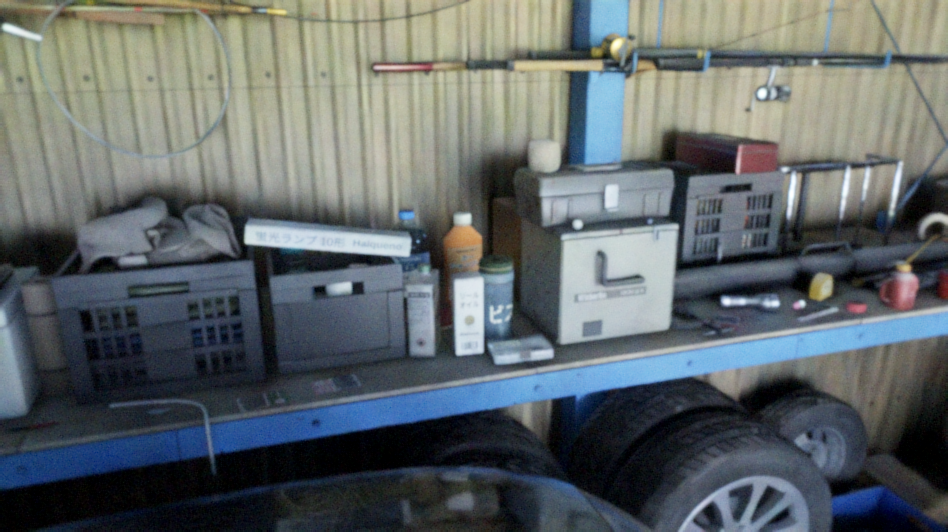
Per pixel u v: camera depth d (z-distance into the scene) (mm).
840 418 2597
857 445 2671
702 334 1663
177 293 1360
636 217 1658
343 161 2031
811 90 2457
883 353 2971
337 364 1522
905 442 3179
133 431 1281
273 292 1436
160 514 1144
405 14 1983
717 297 1933
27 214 1823
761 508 2037
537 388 1512
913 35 2534
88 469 1271
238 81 1901
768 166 1983
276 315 1447
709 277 1893
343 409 1391
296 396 1398
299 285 1444
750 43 2348
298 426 1372
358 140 2046
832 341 1747
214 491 2224
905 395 3074
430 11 1863
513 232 1902
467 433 2000
